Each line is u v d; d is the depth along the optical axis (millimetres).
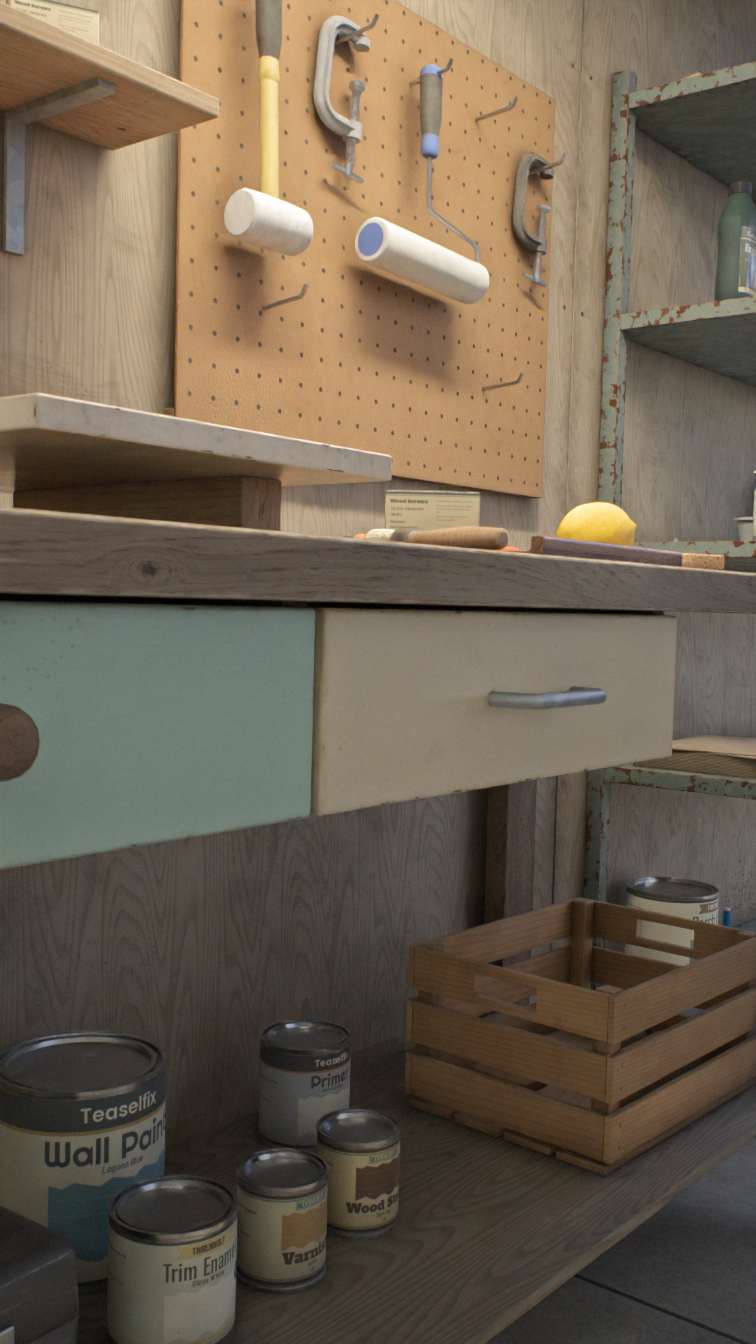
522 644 996
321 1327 1130
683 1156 1505
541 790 2199
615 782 2280
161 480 931
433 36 1809
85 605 667
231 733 755
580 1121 1459
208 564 695
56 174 1362
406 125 1773
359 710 846
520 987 1802
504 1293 1194
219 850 1606
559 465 2186
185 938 1570
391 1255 1258
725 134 2335
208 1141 1511
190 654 726
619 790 2418
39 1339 890
